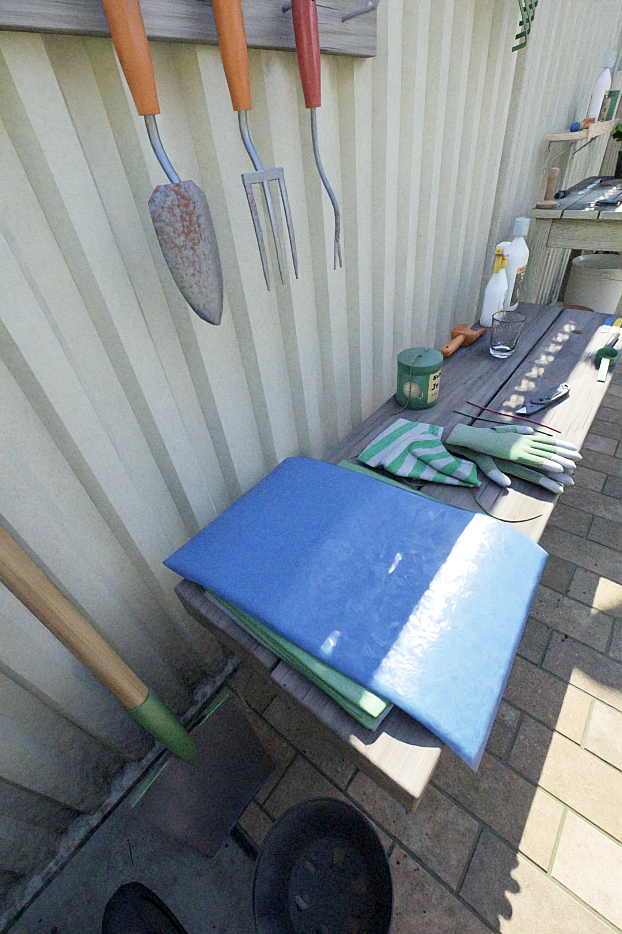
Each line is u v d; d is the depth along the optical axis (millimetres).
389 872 561
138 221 491
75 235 426
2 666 535
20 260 405
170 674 811
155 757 844
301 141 639
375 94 726
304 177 670
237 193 558
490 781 770
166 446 612
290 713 894
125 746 778
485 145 1100
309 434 908
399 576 538
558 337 1109
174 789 630
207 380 632
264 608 507
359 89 667
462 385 953
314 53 500
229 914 663
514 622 505
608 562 1116
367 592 524
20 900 687
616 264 1803
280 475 728
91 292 465
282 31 506
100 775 780
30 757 610
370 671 446
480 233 1315
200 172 529
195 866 713
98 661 469
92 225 434
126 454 589
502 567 539
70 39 384
